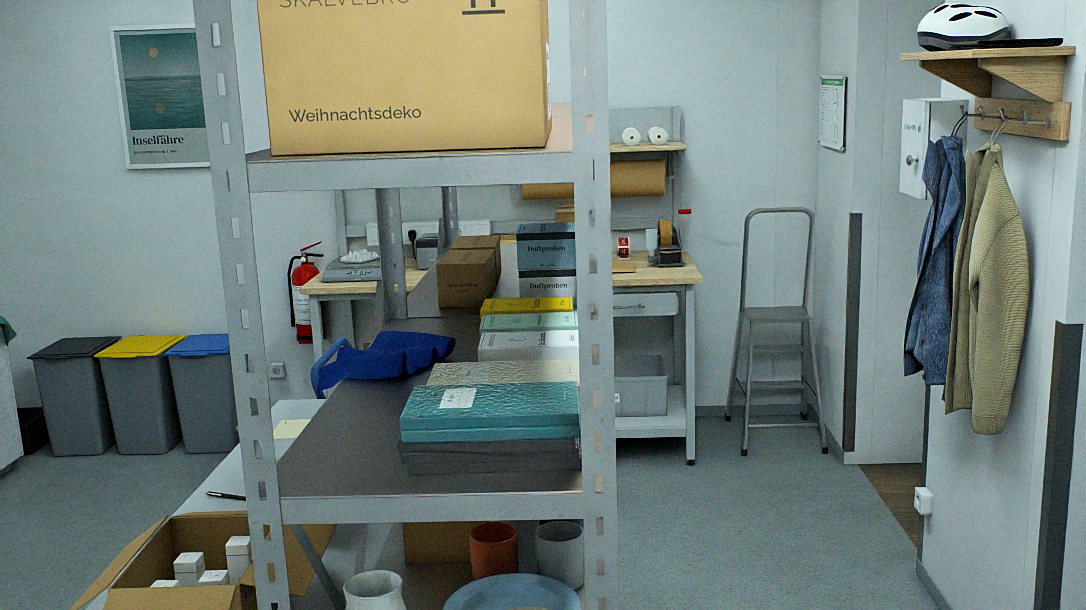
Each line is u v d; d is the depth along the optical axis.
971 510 3.133
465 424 1.198
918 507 3.516
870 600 3.505
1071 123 2.424
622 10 4.969
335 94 1.099
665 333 5.321
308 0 1.078
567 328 1.652
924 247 3.013
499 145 1.108
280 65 1.094
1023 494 2.751
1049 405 2.577
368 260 4.834
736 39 4.983
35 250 5.324
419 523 1.793
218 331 5.392
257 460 1.148
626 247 5.057
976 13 2.690
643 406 4.831
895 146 4.377
